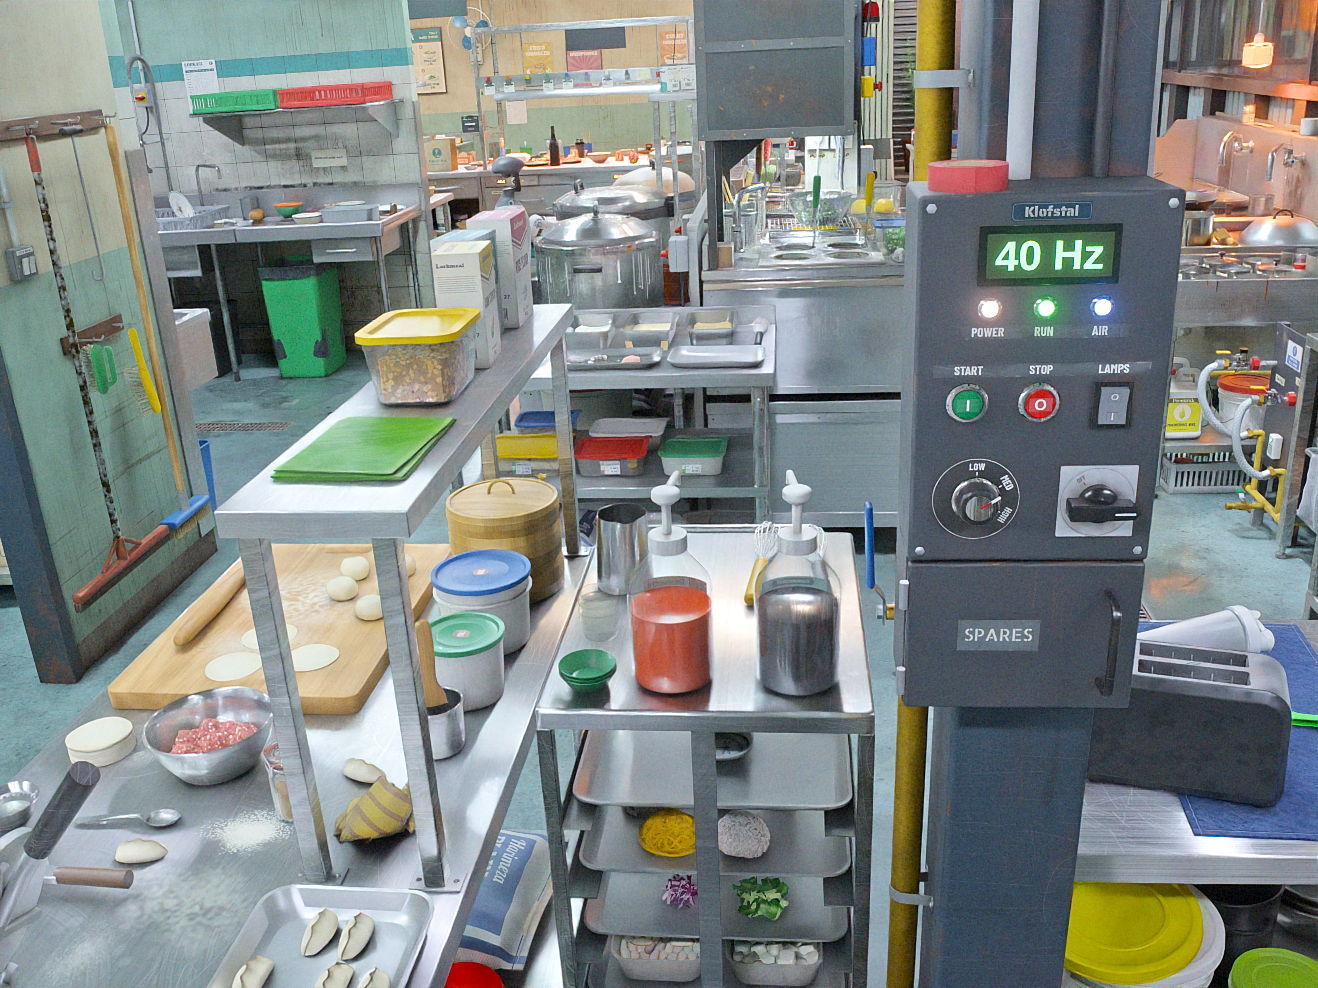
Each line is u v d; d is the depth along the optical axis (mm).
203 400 6461
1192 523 4204
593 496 3446
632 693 1567
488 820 1401
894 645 1113
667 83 4753
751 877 1816
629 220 4012
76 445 3529
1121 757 1607
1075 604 983
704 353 3436
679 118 11738
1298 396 3708
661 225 4497
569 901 1665
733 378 3244
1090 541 961
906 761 1236
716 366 3295
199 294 7351
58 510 3437
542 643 1817
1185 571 3839
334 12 6630
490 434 2057
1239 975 1780
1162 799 1605
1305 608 3314
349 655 1747
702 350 3439
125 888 1281
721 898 1808
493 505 1925
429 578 1992
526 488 1992
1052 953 1242
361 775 1479
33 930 1246
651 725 1530
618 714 1529
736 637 1700
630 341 3519
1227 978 1979
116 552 3631
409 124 6821
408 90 6749
